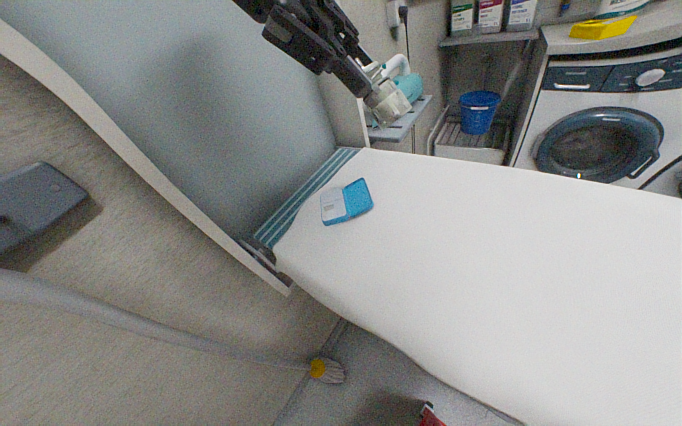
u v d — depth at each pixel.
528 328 0.175
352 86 0.189
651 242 0.183
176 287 0.337
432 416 0.471
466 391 0.168
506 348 0.171
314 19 0.155
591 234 0.211
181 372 0.374
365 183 0.368
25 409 0.206
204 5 0.246
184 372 0.380
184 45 0.246
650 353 0.134
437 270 0.246
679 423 0.114
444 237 0.274
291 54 0.155
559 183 0.271
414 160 0.409
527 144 0.977
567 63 0.662
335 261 0.297
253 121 0.369
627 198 0.222
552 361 0.151
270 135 0.407
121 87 0.207
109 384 0.267
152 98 0.238
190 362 0.388
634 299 0.158
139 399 0.309
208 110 0.301
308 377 0.872
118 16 0.183
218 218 0.365
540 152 0.929
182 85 0.262
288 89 0.408
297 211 0.403
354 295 0.251
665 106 0.586
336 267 0.289
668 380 0.124
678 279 0.157
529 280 0.204
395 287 0.246
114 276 0.255
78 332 0.227
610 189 0.237
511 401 0.146
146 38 0.210
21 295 0.137
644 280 0.164
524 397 0.142
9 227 0.159
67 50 0.164
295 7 0.145
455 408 0.678
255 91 0.354
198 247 0.355
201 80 0.280
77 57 0.170
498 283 0.213
